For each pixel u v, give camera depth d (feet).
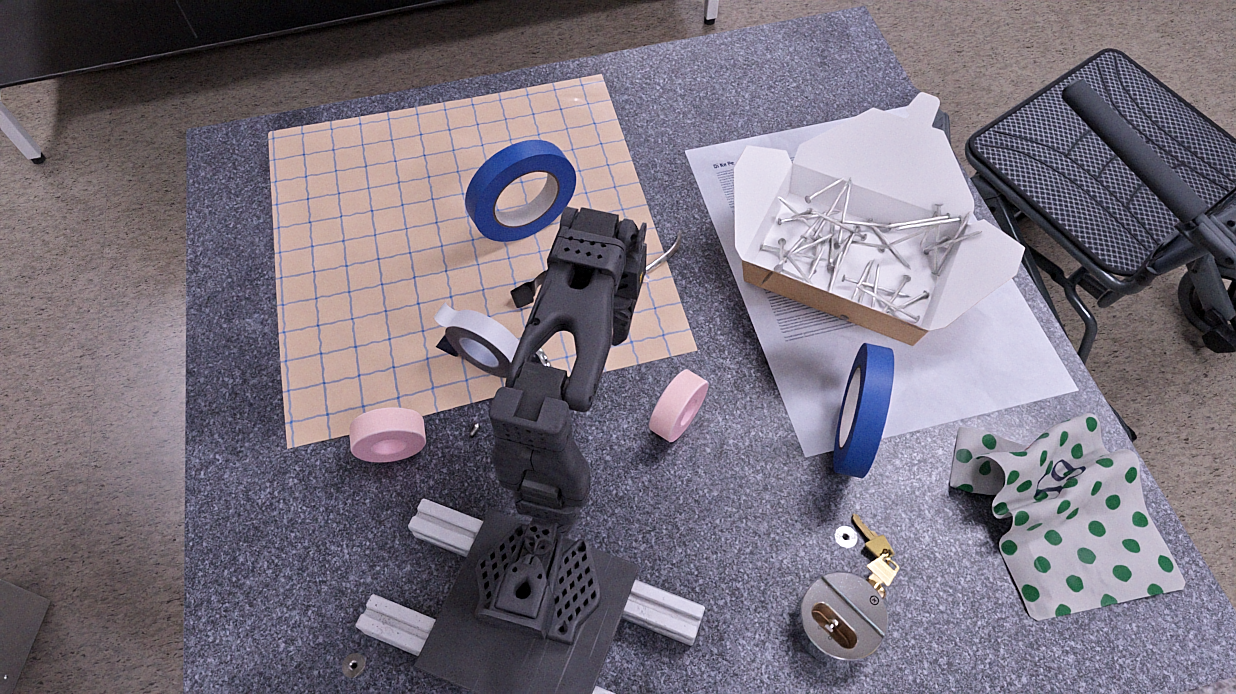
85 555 5.544
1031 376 2.894
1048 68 7.742
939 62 7.797
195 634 2.489
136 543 5.581
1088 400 2.847
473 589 2.428
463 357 2.909
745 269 3.013
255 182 3.365
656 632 2.479
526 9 8.223
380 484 2.719
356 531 2.641
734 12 8.173
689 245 3.189
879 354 2.500
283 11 7.105
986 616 2.494
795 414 2.829
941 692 2.391
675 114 3.532
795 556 2.589
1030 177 5.102
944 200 3.049
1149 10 8.123
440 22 8.139
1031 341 2.963
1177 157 5.230
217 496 2.704
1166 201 4.142
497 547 2.436
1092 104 4.218
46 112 7.574
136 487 5.778
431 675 2.425
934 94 7.592
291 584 2.560
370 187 3.343
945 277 2.978
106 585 5.444
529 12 8.201
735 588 2.541
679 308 3.044
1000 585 2.540
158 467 5.850
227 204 3.309
